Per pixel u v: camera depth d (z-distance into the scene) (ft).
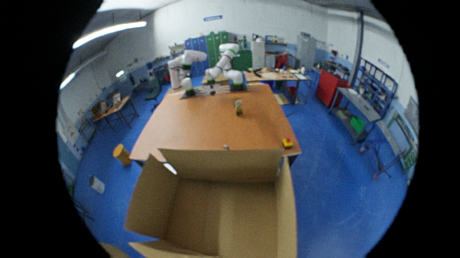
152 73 14.447
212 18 11.346
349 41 8.462
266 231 1.622
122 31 7.831
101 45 6.116
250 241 1.502
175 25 11.000
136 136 8.112
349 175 4.528
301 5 9.409
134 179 5.254
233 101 4.992
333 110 7.810
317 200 4.149
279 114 4.212
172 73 4.164
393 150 2.144
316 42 12.667
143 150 3.348
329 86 8.089
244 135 3.618
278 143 3.307
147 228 1.187
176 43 13.020
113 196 3.918
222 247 1.437
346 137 6.525
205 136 3.688
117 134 8.519
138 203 1.309
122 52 10.732
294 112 8.805
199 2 9.195
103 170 5.195
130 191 4.590
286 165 1.616
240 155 1.889
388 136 2.869
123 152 5.586
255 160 1.947
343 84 7.139
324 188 4.491
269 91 5.461
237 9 10.694
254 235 1.592
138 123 9.449
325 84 8.574
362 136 5.487
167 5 8.058
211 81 4.589
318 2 7.374
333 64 12.910
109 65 10.996
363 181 3.865
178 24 11.010
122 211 3.413
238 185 2.460
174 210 2.023
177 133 3.860
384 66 4.165
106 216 2.481
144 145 3.515
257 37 13.717
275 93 11.096
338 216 3.142
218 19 11.569
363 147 5.052
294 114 8.713
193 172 2.403
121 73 13.190
